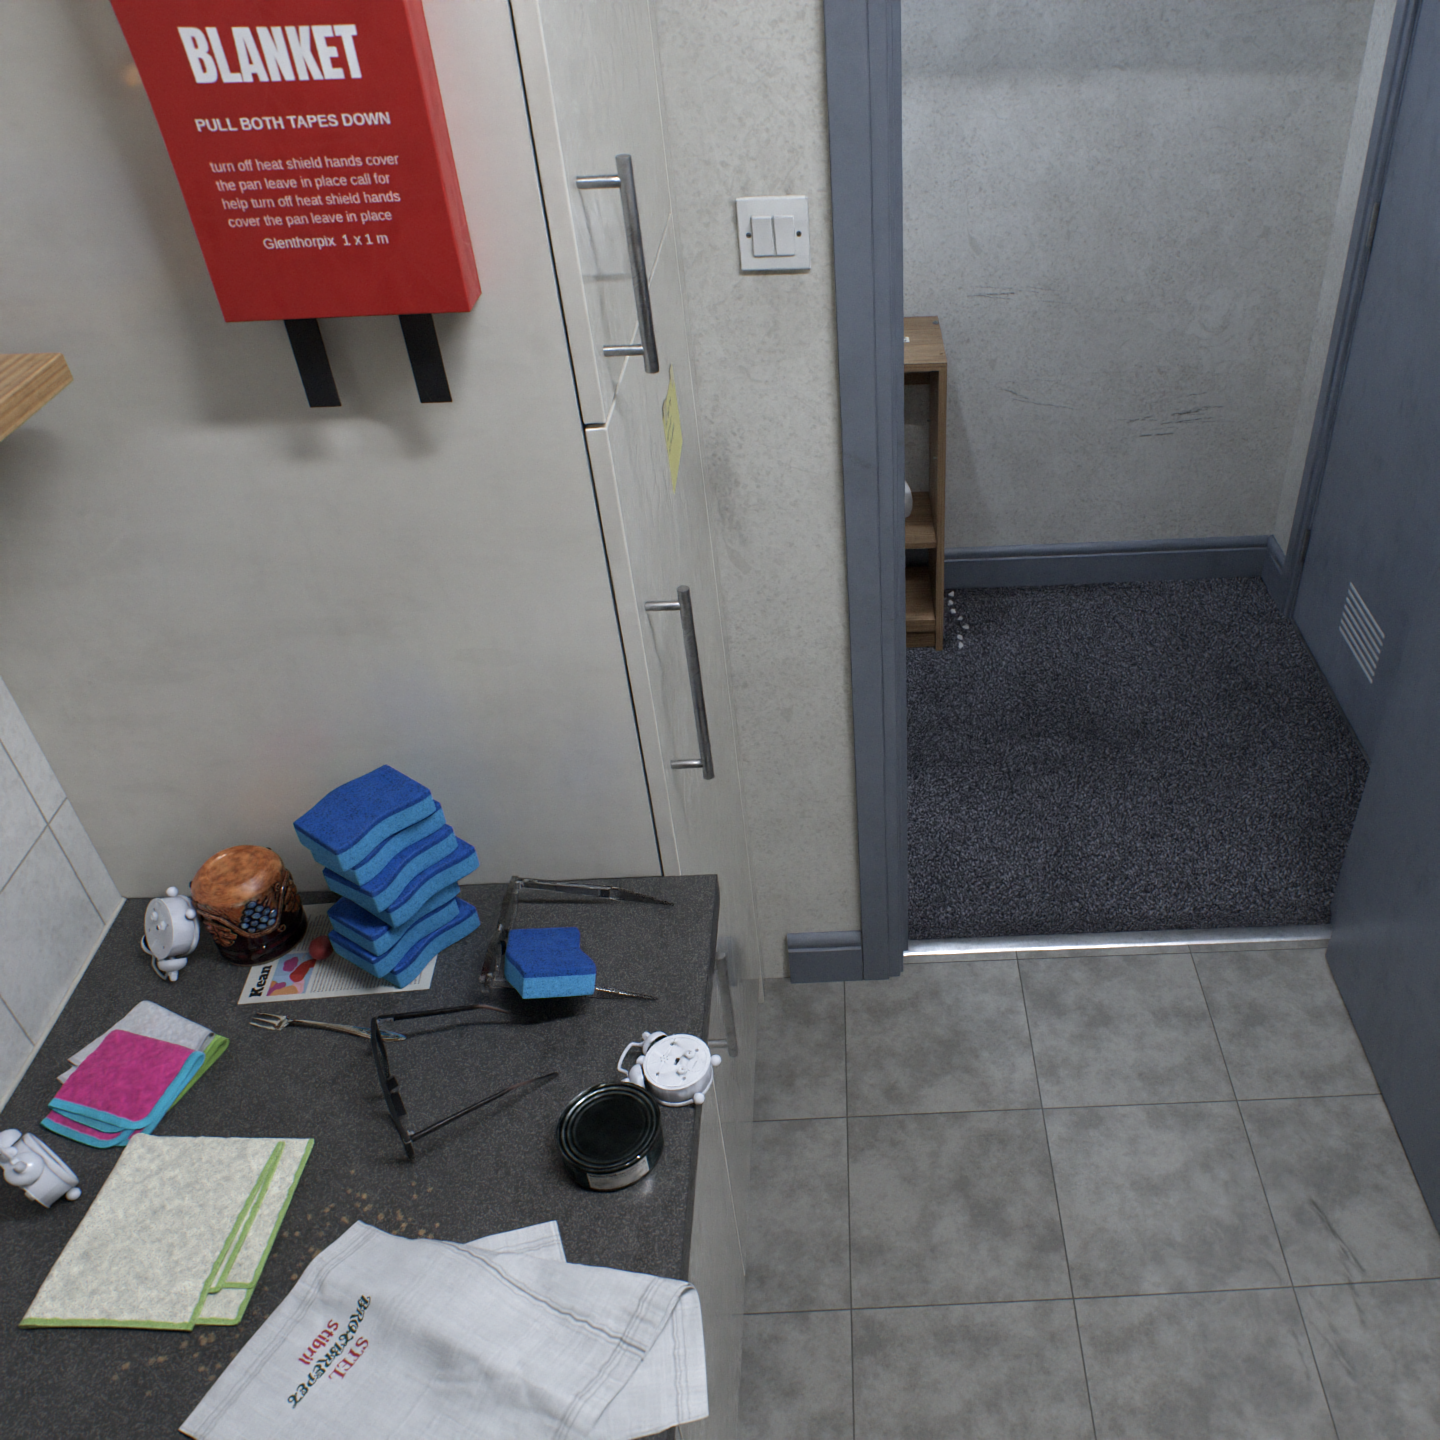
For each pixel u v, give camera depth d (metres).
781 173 1.499
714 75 1.431
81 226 0.896
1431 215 2.422
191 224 0.898
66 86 0.843
